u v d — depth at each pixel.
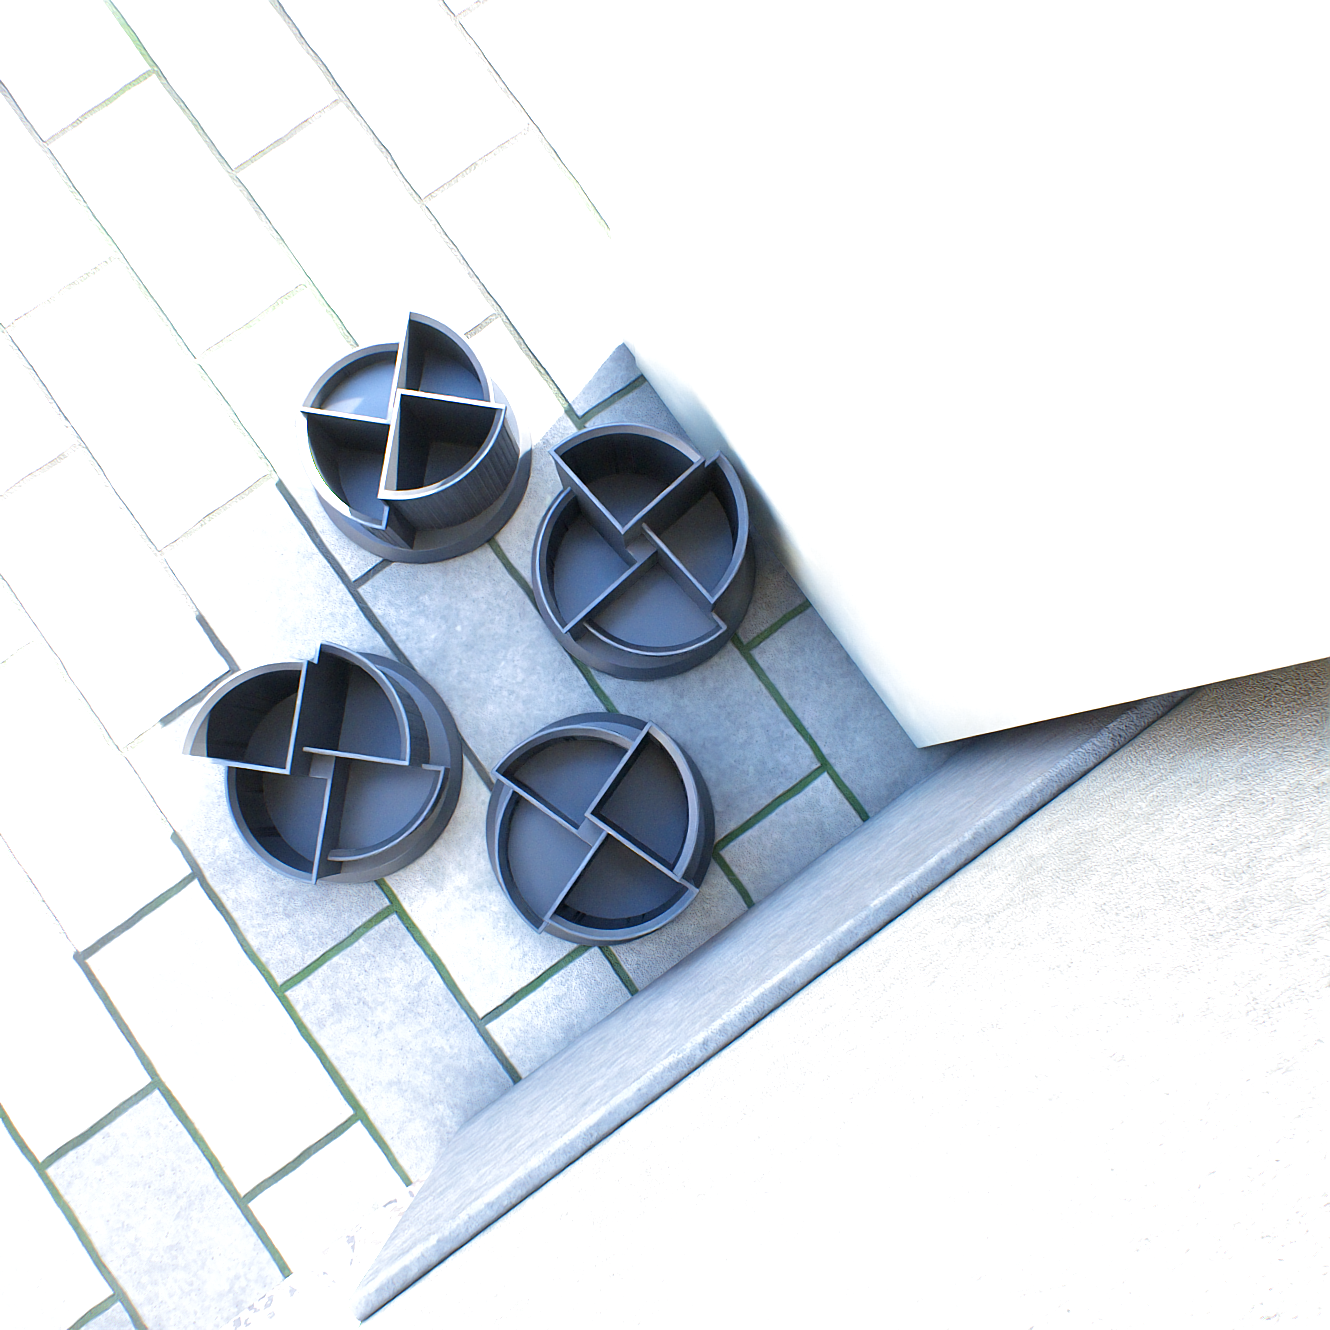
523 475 0.931
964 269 0.392
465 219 0.956
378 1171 0.894
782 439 0.710
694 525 0.919
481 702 0.924
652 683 0.926
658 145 0.577
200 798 0.917
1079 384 0.374
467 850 0.915
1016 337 0.390
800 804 0.918
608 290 0.952
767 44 0.414
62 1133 0.896
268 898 0.911
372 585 0.931
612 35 0.539
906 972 0.491
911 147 0.373
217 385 0.944
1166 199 0.286
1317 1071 0.227
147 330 0.948
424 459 0.913
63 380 0.944
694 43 0.467
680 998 0.735
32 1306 0.885
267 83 0.965
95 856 0.913
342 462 0.923
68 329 0.948
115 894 0.911
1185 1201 0.217
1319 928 0.279
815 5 0.370
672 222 0.634
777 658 0.928
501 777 0.841
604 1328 0.355
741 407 0.747
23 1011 0.903
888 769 0.921
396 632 0.928
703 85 0.485
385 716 0.906
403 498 0.813
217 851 0.914
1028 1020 0.350
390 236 0.955
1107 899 0.402
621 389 0.945
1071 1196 0.245
